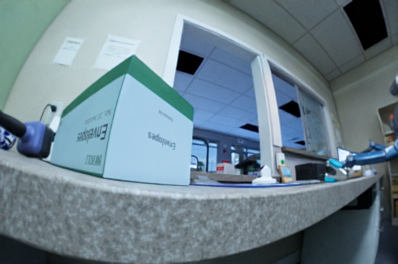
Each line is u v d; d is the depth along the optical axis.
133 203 0.051
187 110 0.206
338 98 2.216
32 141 0.185
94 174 0.102
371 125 1.544
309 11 1.277
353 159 0.751
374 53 1.331
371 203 0.362
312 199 0.096
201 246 0.057
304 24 1.487
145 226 0.051
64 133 0.184
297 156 1.222
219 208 0.064
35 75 0.545
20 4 0.306
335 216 0.769
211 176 0.726
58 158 0.175
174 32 0.981
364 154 0.691
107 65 0.743
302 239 1.037
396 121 0.641
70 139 0.158
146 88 0.140
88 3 0.770
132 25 0.874
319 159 1.420
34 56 0.550
